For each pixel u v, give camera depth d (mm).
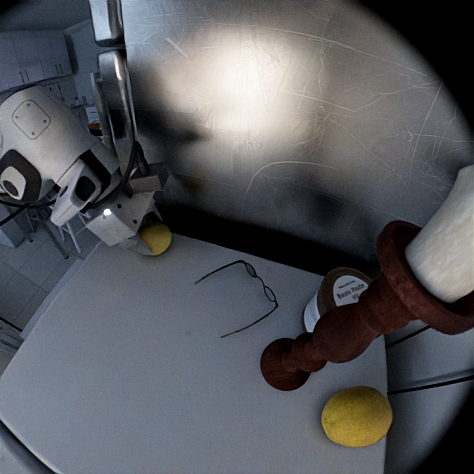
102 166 229
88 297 314
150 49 199
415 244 66
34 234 1781
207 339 270
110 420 197
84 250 1608
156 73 227
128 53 209
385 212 239
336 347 123
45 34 1795
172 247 382
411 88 116
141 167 232
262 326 278
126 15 164
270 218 354
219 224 415
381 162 195
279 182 295
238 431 189
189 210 418
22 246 1674
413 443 159
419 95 115
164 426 196
